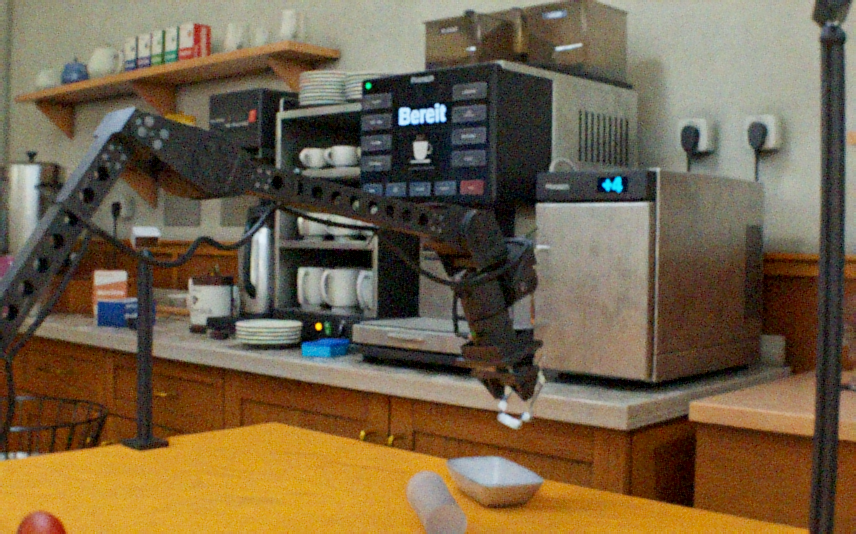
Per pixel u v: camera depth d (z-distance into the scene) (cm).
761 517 149.5
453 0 262.5
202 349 223.8
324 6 295.6
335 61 292.5
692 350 174.9
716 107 213.4
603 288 168.2
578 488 146.6
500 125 180.1
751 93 208.0
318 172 229.7
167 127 100.9
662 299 166.2
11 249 341.3
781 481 147.5
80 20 391.4
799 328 200.8
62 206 96.4
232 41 304.2
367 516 130.6
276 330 218.8
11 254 341.3
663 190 165.7
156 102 340.6
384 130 196.6
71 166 395.3
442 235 128.5
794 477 146.1
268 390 212.4
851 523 140.1
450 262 137.1
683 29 218.4
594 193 169.3
